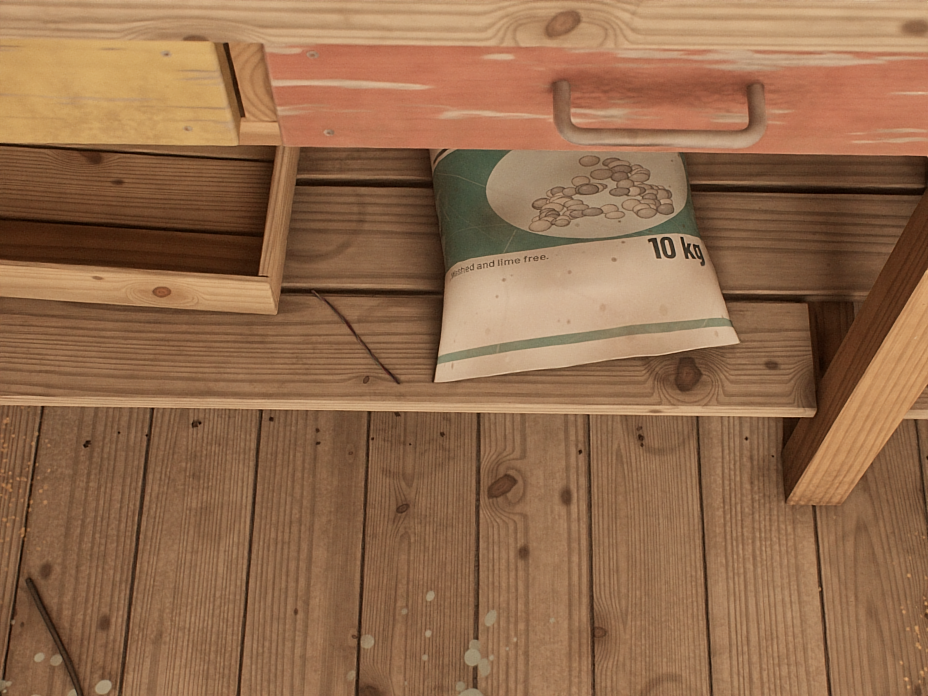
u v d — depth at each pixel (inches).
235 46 33.30
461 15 29.98
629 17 29.96
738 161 60.20
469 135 34.82
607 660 58.69
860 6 29.54
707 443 62.49
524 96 33.33
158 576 60.02
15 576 60.02
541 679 58.36
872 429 53.68
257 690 58.14
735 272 58.09
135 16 30.16
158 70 32.63
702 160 60.21
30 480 61.76
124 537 60.68
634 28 30.28
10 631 59.25
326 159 60.16
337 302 57.48
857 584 60.00
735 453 62.31
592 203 55.09
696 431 62.93
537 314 54.72
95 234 58.37
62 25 30.47
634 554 60.49
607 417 62.99
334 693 58.11
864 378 49.55
